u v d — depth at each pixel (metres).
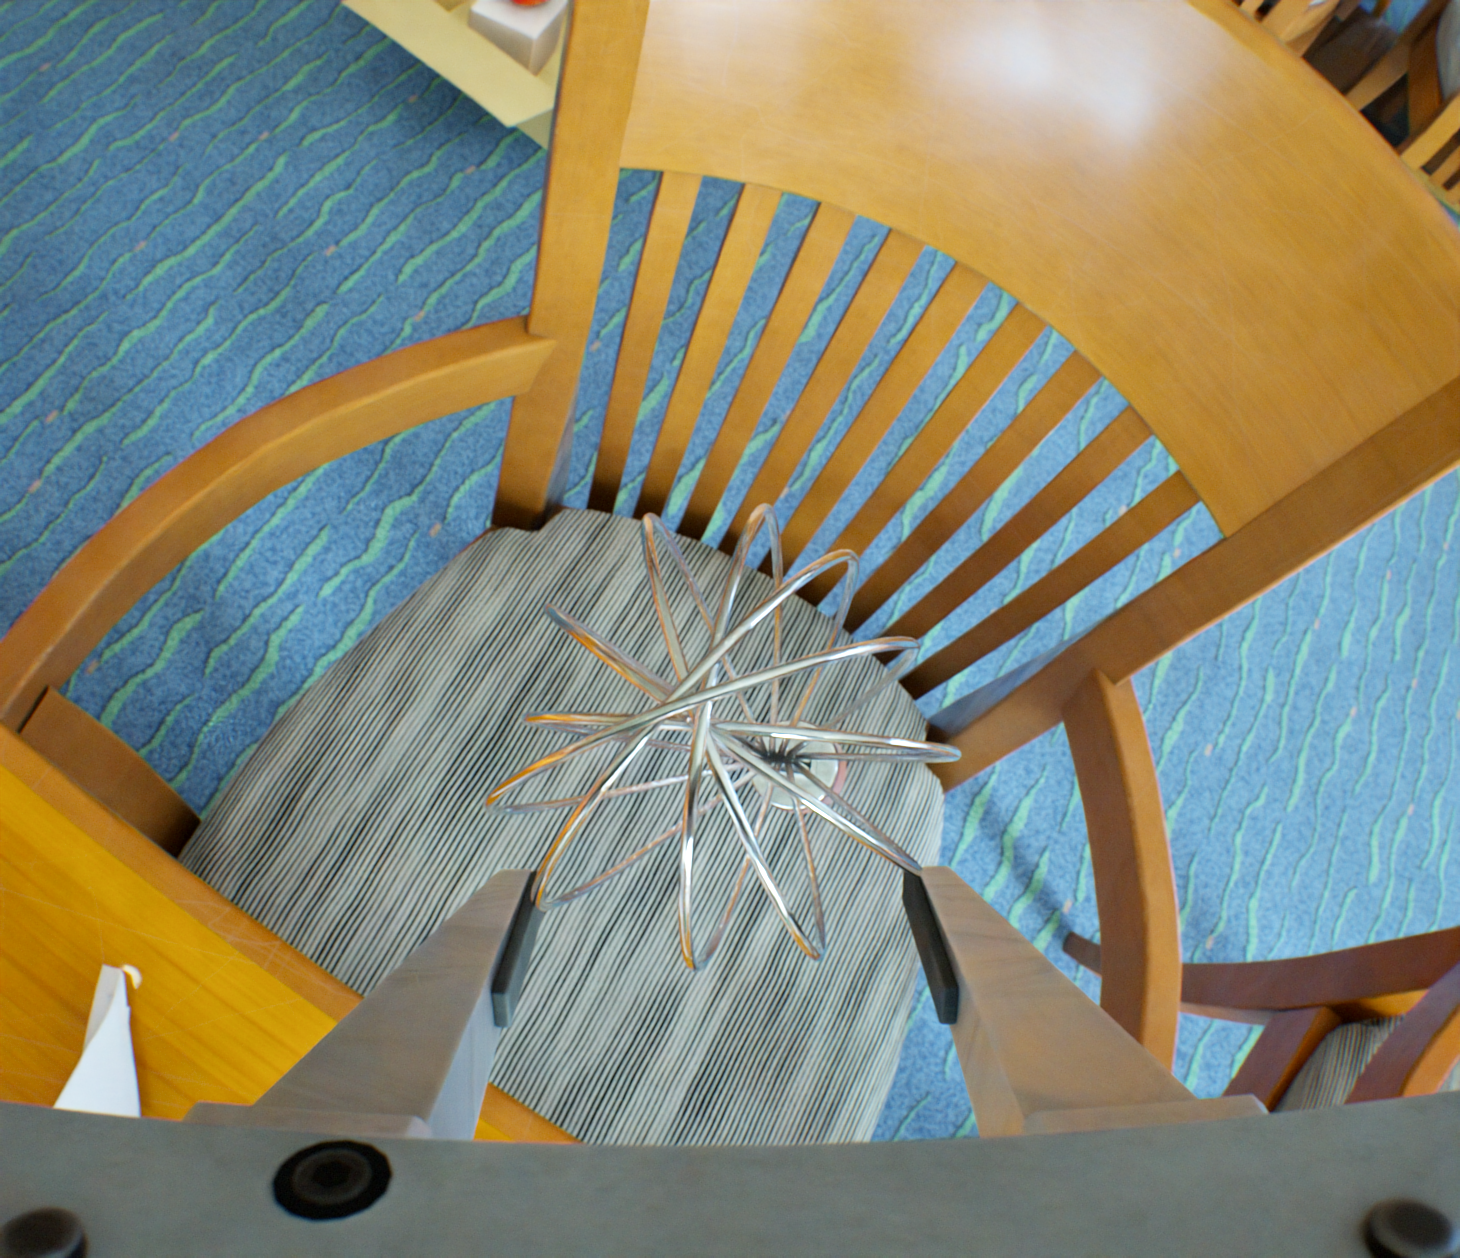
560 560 0.722
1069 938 1.238
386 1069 0.108
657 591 0.125
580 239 0.547
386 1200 0.071
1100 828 0.605
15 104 1.284
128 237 1.258
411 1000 0.122
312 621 1.157
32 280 1.206
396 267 1.337
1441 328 0.437
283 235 1.314
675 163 0.523
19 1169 0.070
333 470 1.223
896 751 0.735
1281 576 0.520
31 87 1.299
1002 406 1.501
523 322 0.594
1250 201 0.467
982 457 0.622
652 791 0.678
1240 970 0.939
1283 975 0.878
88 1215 0.066
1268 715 1.437
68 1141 0.073
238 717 1.101
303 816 0.622
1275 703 1.448
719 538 1.316
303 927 0.599
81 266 1.229
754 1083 0.632
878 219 0.540
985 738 0.709
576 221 0.539
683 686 0.115
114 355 1.201
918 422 1.453
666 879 0.661
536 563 0.718
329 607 1.167
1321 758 1.437
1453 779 1.492
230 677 1.113
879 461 1.415
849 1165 0.075
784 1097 0.634
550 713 0.133
